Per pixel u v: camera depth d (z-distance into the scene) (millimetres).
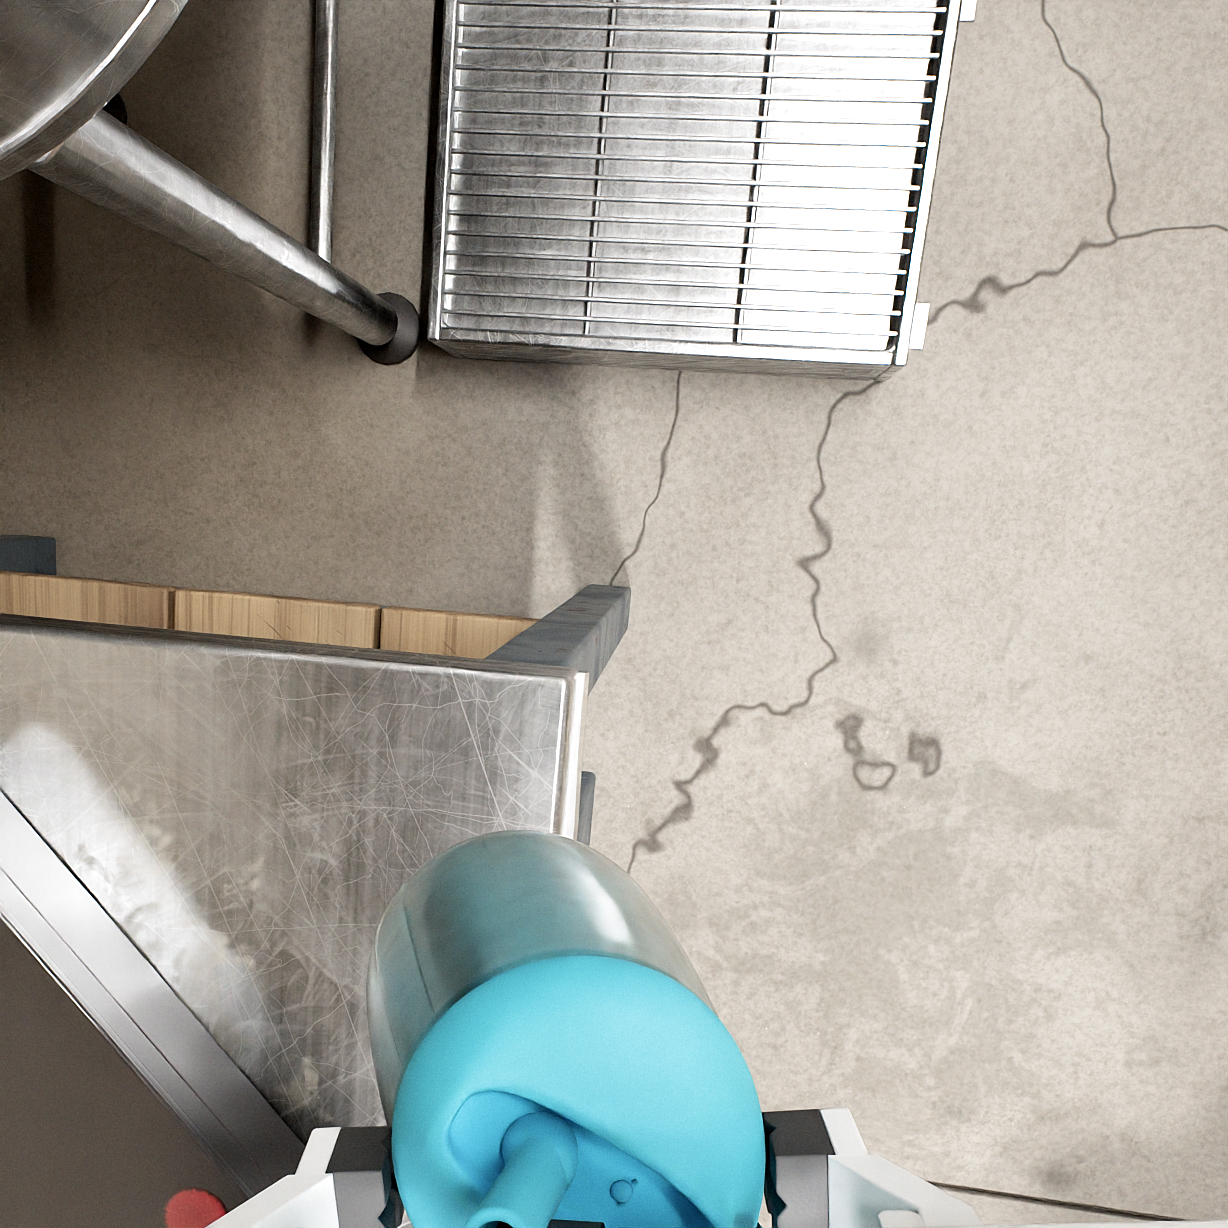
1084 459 1194
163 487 1333
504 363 1252
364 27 1203
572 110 1095
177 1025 488
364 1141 214
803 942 1342
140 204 677
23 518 1364
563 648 710
